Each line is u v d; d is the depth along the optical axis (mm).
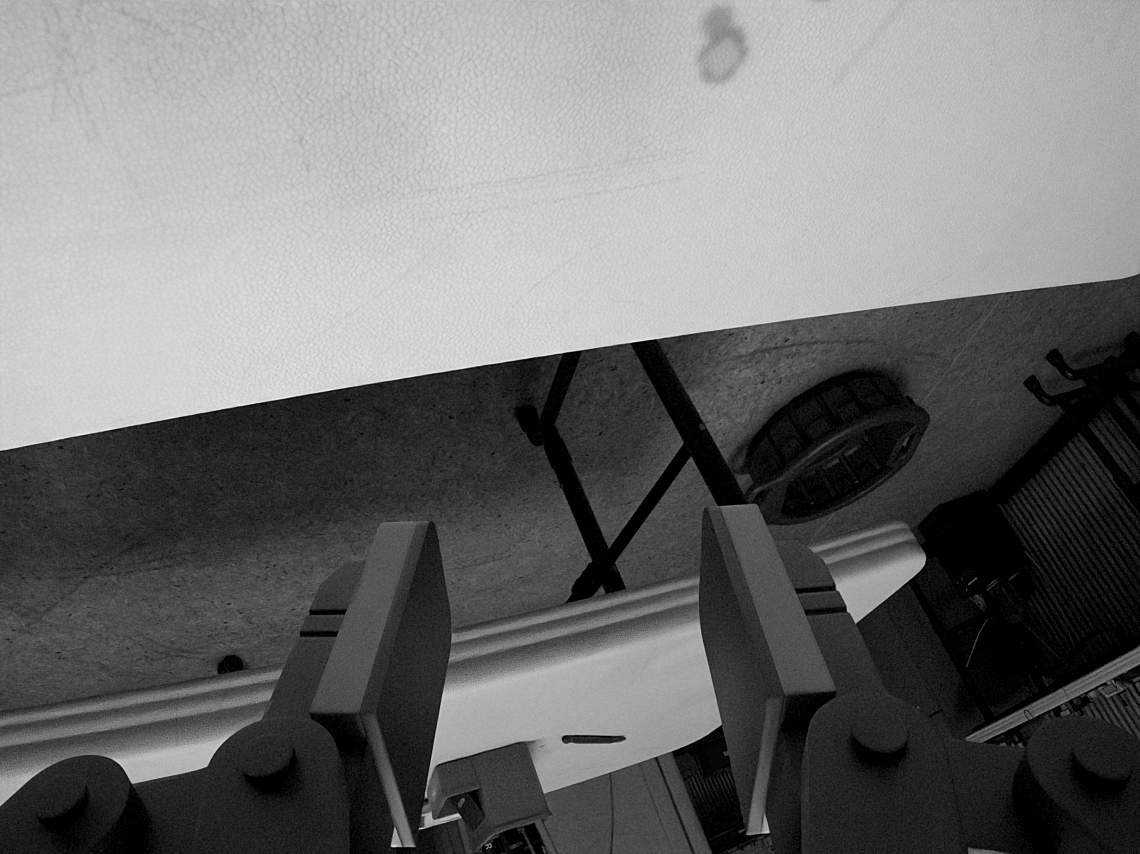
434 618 96
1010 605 2927
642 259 201
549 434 1225
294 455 1208
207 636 1616
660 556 2141
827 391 1584
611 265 199
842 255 230
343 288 174
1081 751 52
